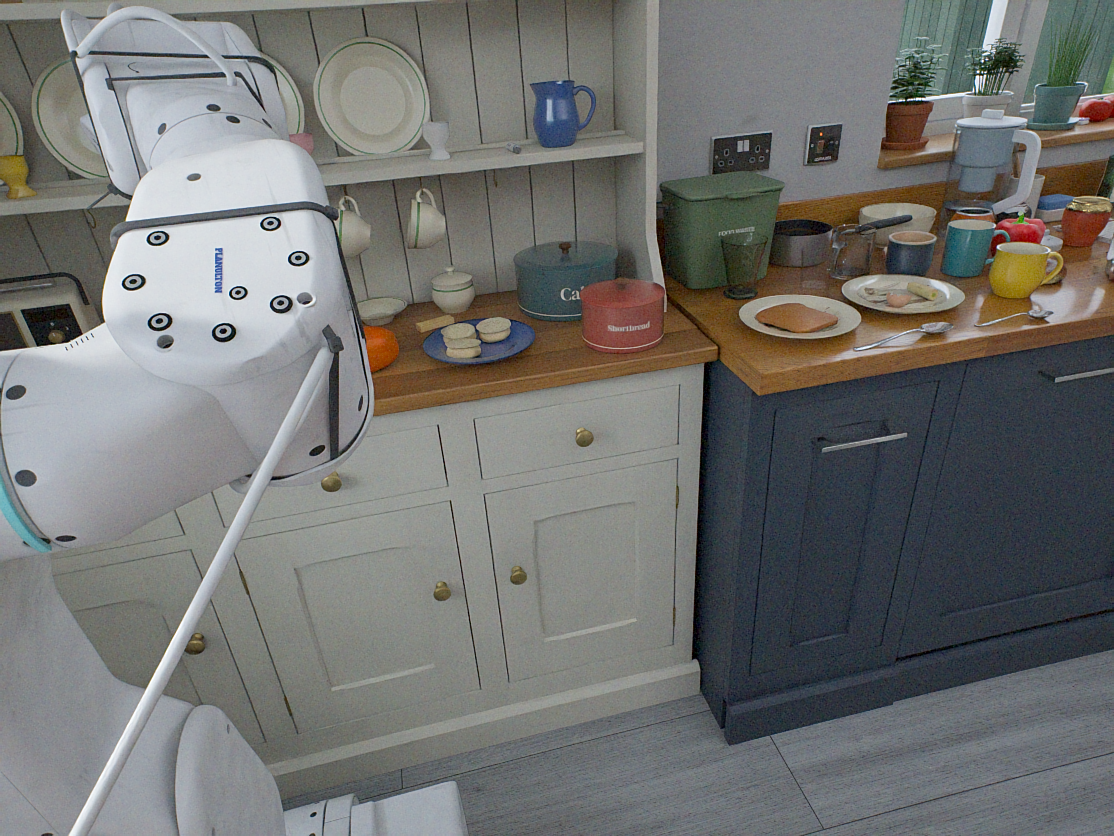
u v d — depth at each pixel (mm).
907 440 1286
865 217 1599
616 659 1591
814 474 1286
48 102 1209
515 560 1392
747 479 1243
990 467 1381
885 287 1386
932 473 1340
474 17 1311
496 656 1500
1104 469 1457
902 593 1484
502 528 1348
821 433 1244
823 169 1646
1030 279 1279
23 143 1212
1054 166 1775
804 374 1134
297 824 1079
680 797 1466
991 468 1383
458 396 1170
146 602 1254
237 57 528
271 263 343
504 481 1299
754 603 1396
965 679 1656
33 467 314
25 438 313
